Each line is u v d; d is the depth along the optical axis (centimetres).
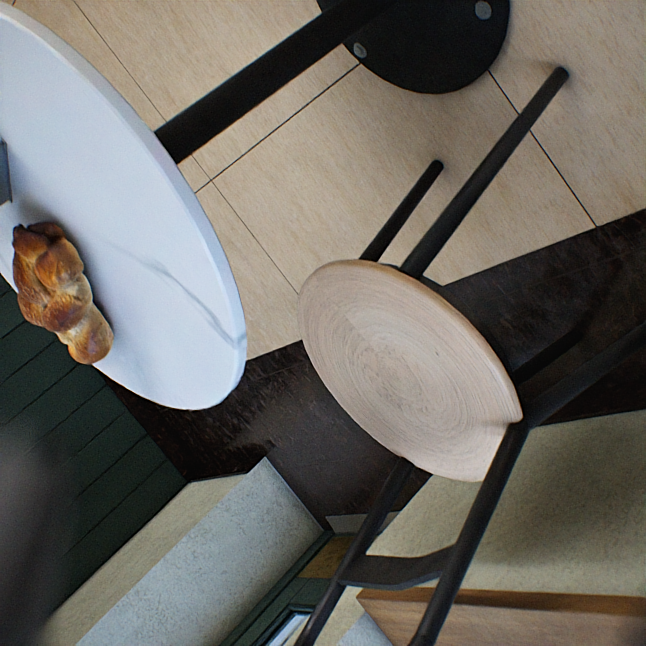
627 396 183.4
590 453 176.6
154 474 348.9
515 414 136.8
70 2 232.9
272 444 308.9
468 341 133.3
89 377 344.3
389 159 193.6
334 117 196.7
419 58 168.9
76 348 136.7
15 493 6.5
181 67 219.9
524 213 178.8
